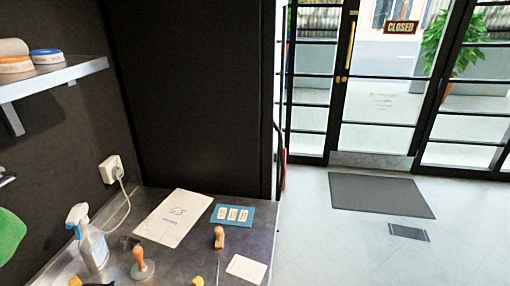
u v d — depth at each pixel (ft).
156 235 3.277
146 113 3.743
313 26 16.450
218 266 2.870
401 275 5.936
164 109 3.664
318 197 8.270
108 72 3.456
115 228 3.364
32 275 2.637
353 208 7.802
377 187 8.652
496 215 7.569
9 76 1.645
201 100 3.509
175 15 3.062
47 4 2.587
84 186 3.188
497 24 14.895
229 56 3.180
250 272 2.831
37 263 2.675
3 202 2.322
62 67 1.865
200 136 3.771
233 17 2.971
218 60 3.224
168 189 4.073
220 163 3.932
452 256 6.375
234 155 3.825
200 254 3.039
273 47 3.056
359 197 8.228
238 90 3.360
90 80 3.166
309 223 7.320
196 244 3.163
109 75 3.478
